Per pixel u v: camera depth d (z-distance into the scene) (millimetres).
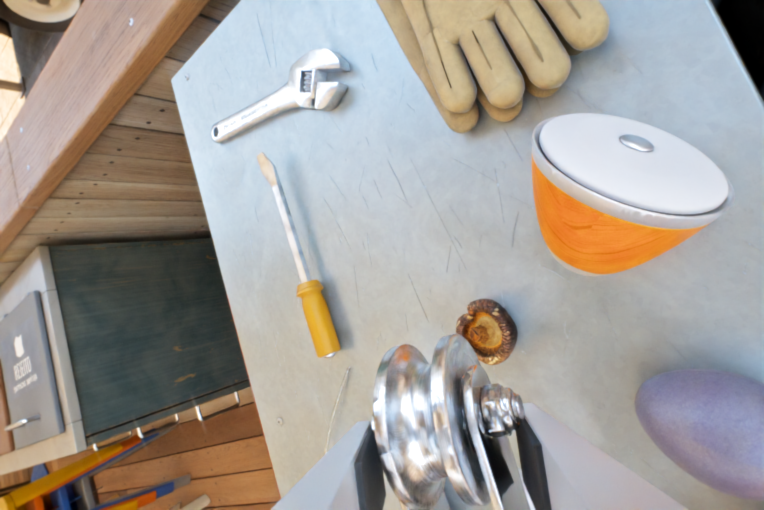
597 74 296
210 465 2292
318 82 418
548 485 110
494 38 301
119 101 669
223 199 530
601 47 294
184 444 2424
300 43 449
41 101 780
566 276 312
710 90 263
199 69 548
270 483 2030
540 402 326
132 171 913
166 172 963
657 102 278
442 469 124
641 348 288
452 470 114
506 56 300
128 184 959
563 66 282
